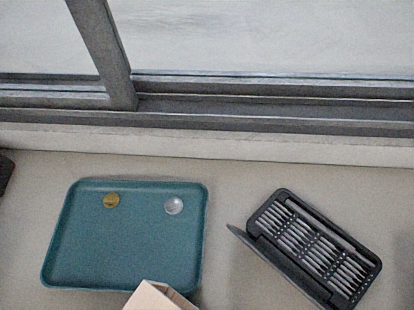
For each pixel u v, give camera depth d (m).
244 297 0.409
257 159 0.514
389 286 0.405
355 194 0.473
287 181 0.491
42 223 0.480
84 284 0.421
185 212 0.471
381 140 0.460
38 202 0.499
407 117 0.450
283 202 0.459
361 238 0.439
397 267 0.416
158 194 0.489
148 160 0.527
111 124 0.497
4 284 0.436
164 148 0.514
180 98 0.490
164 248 0.444
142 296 0.326
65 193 0.504
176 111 0.483
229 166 0.511
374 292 0.402
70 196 0.486
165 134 0.490
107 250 0.448
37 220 0.483
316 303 0.329
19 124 0.519
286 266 0.416
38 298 0.424
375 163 0.491
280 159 0.507
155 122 0.482
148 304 0.322
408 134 0.448
